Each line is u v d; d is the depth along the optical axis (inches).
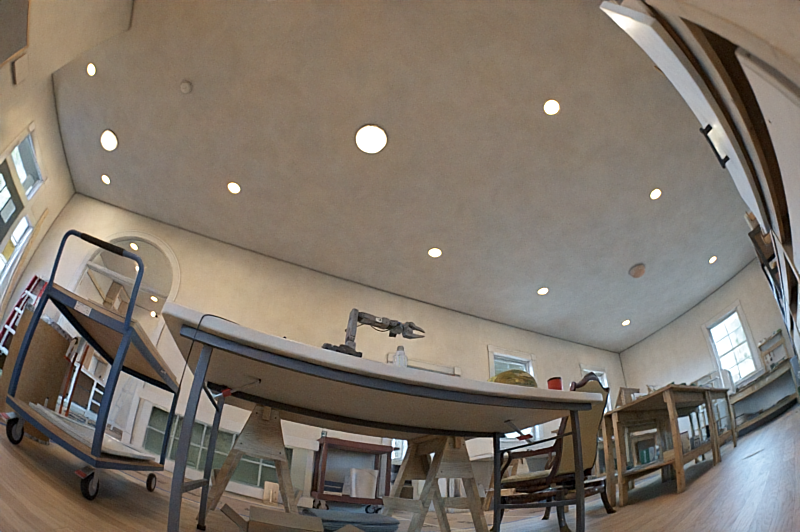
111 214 135.11
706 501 28.69
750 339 133.82
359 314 50.97
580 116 98.51
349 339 47.88
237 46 81.81
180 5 63.44
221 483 44.76
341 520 51.52
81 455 20.83
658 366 216.01
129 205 139.32
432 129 110.50
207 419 102.75
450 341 191.58
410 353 175.88
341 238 158.61
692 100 15.03
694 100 14.50
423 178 128.49
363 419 59.03
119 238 132.28
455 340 193.52
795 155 5.56
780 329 105.81
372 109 104.91
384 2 73.47
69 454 31.67
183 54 79.86
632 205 127.87
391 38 83.58
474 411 50.77
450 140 113.70
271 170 126.39
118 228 134.05
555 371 214.30
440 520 73.31
